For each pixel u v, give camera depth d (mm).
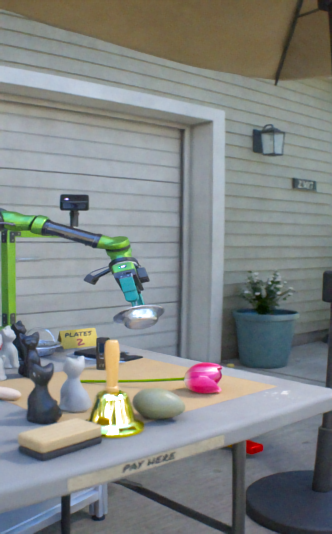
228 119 3931
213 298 3892
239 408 910
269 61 2607
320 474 1678
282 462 2115
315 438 2385
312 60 2531
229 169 3958
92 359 1283
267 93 4184
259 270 4227
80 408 878
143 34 2133
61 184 3391
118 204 3666
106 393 792
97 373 1156
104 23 2032
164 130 3871
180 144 3971
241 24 2201
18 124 3183
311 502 1632
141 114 3615
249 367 3841
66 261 3449
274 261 4350
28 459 679
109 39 2140
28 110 3215
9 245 1695
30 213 3275
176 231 3996
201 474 2009
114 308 3698
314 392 1004
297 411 923
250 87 4059
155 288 3915
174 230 3984
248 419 854
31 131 3239
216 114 3809
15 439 751
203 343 3946
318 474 1682
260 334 3746
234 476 993
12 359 1189
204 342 3938
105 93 3228
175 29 2135
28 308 3305
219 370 1037
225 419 852
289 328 3773
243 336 3830
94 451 713
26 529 1368
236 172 4023
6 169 3159
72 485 647
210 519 1052
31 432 705
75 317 3513
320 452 1677
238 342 3913
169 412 829
